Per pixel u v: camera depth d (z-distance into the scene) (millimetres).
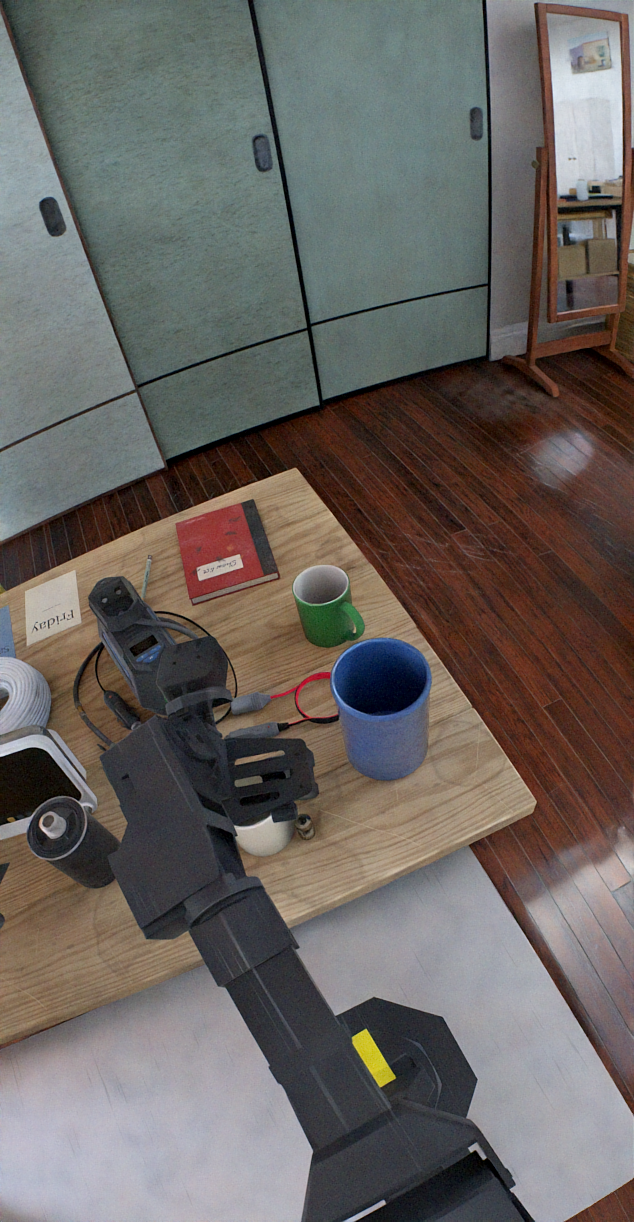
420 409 2463
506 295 2375
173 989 749
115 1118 674
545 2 1223
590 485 2094
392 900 771
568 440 2247
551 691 1679
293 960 306
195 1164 639
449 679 840
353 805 767
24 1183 638
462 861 784
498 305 2410
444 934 741
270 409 2440
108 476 2361
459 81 1477
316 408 2515
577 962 1320
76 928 733
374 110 1525
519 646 1768
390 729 668
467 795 753
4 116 1132
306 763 452
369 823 753
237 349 2157
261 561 978
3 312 1655
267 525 1050
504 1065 654
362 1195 254
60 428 2101
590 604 1814
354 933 757
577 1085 629
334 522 1030
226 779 455
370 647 706
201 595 960
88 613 1005
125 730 871
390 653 713
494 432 2318
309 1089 281
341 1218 251
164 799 334
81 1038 729
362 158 1677
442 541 2023
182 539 1036
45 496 2305
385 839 740
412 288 2204
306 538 1018
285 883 729
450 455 2265
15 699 860
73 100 1189
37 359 1846
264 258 1884
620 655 1708
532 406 2397
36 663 966
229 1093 678
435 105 1549
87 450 2227
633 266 2131
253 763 476
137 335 1957
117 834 790
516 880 1437
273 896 723
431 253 2089
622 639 1735
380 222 1917
